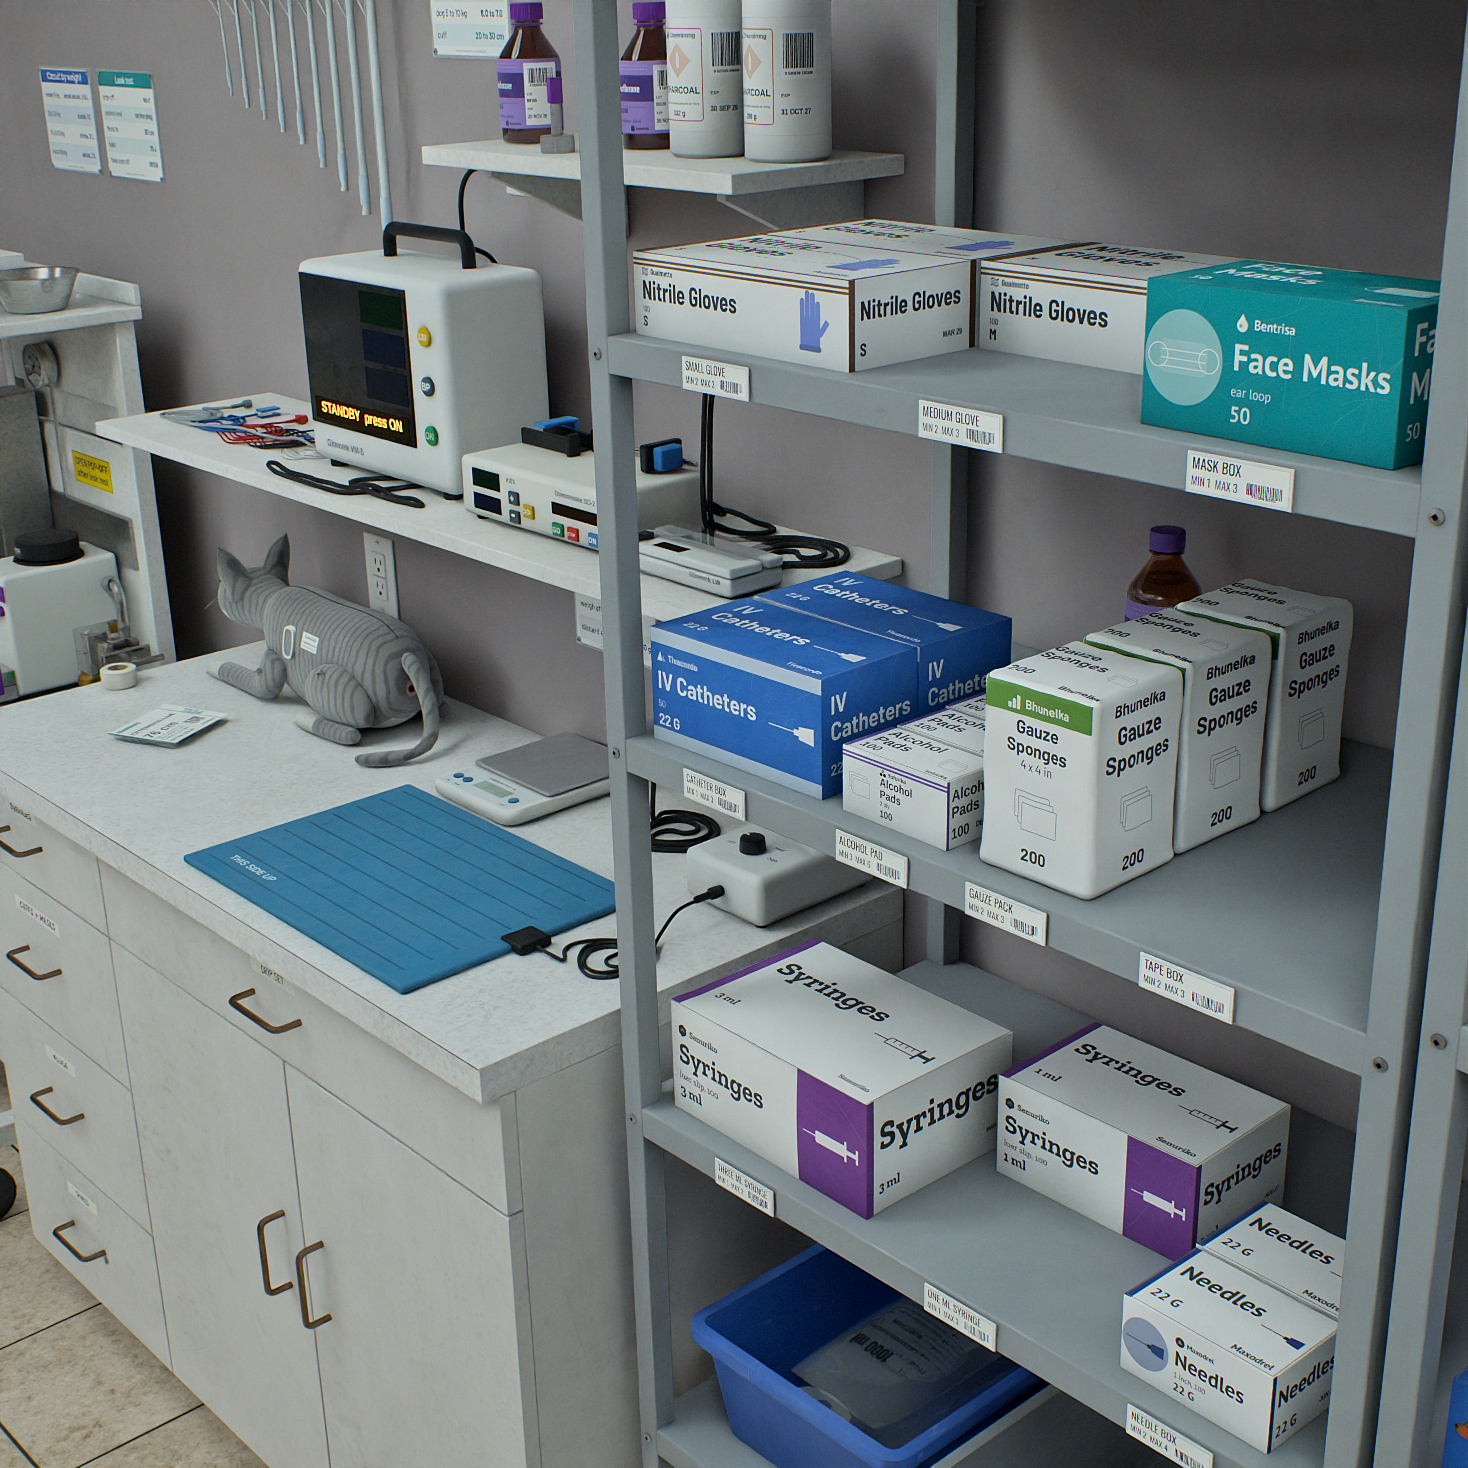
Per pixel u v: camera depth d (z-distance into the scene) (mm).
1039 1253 1651
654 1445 2010
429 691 2562
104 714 2743
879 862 1534
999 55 1812
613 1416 2090
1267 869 1470
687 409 2254
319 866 2245
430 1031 1913
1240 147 1655
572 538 2103
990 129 1841
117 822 2396
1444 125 1522
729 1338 1979
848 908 2138
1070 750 1400
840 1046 1749
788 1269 2023
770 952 2071
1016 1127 1730
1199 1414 1467
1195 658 1454
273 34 2612
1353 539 1670
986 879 1465
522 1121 1899
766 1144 1779
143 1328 2764
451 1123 1956
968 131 1834
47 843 2566
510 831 2346
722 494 2247
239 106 2795
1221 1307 1476
